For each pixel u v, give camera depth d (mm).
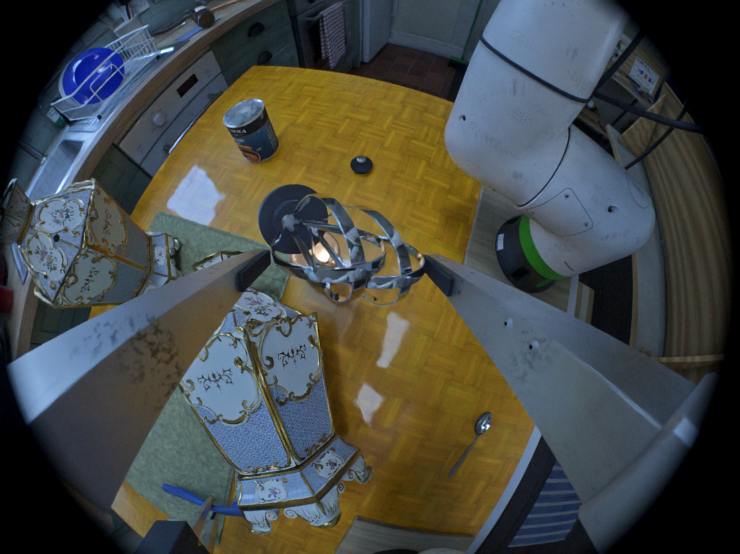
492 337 54
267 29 643
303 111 508
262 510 165
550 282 338
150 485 277
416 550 260
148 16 419
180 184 457
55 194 156
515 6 91
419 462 327
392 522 293
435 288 403
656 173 423
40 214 123
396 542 267
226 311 64
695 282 250
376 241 107
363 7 1103
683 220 303
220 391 192
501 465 320
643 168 508
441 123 502
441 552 150
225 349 195
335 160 466
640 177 491
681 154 271
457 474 319
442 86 1573
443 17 1335
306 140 481
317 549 271
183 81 475
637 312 373
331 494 187
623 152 515
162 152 545
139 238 301
